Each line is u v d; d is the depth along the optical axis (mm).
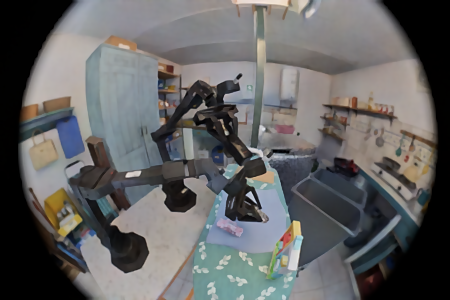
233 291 169
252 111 907
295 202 634
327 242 382
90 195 127
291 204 667
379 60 469
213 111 322
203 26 914
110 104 699
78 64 415
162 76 1639
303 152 1109
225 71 2273
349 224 395
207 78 2266
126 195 971
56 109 280
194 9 612
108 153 773
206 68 2317
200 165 255
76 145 569
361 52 588
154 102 1278
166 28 831
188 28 922
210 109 298
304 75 1943
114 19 383
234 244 332
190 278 573
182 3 507
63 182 408
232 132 352
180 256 320
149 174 212
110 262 174
